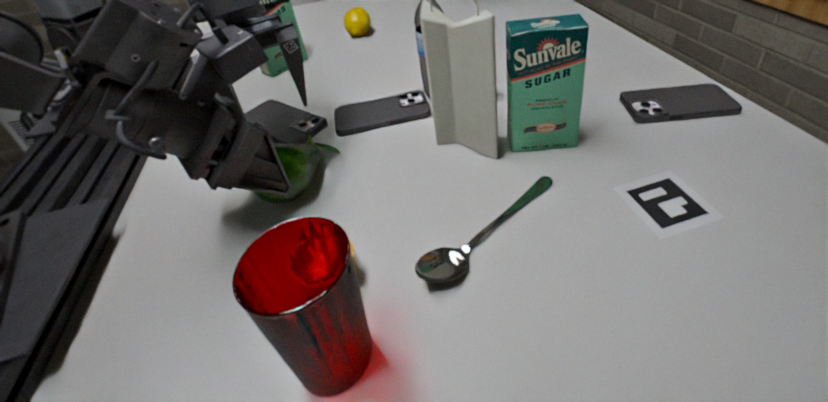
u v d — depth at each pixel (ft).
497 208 1.617
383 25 3.288
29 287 1.330
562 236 1.481
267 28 1.723
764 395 1.034
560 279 1.345
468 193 1.698
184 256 1.569
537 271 1.376
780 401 1.021
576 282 1.331
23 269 1.394
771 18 3.726
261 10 1.897
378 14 3.501
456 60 1.711
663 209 1.536
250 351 1.247
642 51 2.541
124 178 1.907
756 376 1.069
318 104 2.388
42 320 1.229
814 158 1.676
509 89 1.732
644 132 1.909
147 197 1.865
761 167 1.663
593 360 1.137
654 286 1.295
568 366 1.130
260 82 2.682
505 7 3.358
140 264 1.557
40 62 1.212
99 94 1.173
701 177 1.649
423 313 1.294
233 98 1.720
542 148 1.862
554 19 1.624
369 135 2.093
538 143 1.839
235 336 1.290
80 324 1.375
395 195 1.728
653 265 1.354
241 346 1.262
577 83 1.685
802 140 1.768
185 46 1.218
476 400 1.084
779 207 1.495
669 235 1.442
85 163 1.938
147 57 1.160
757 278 1.285
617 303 1.262
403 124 2.144
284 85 2.618
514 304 1.290
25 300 1.291
